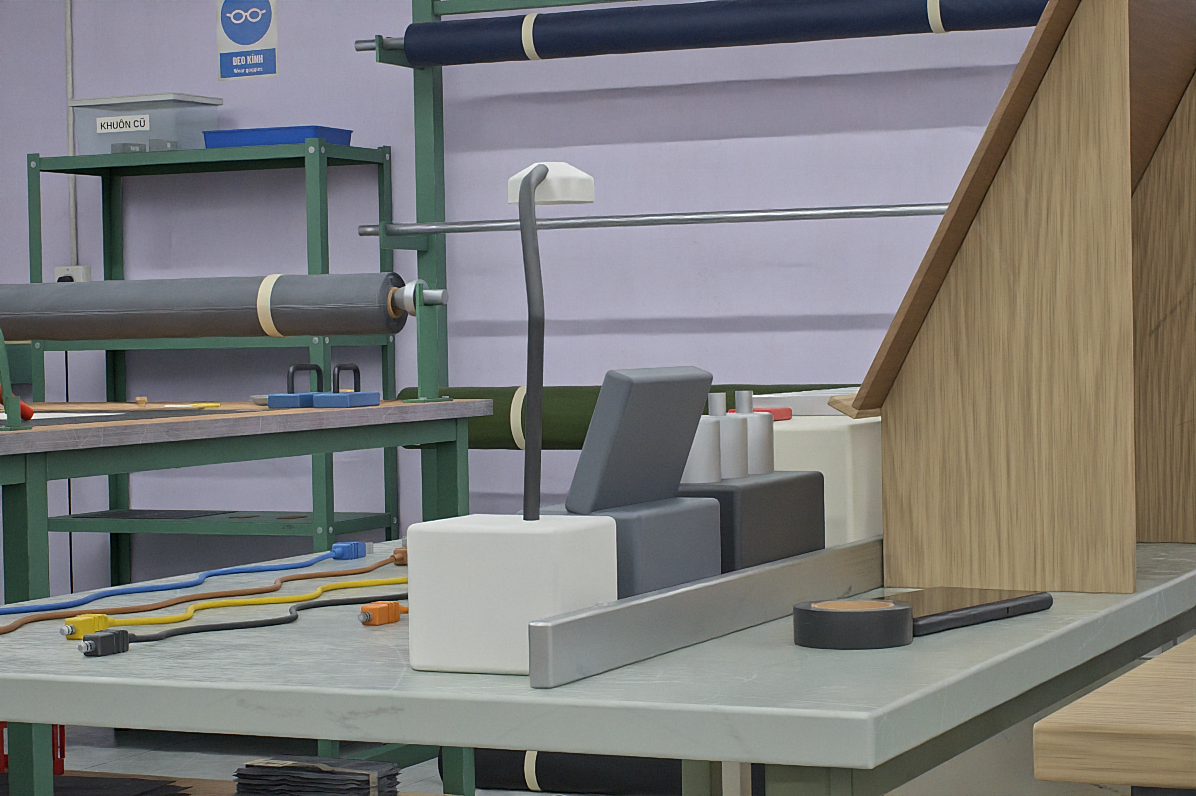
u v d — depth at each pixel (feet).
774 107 18.730
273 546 20.579
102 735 20.813
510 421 18.350
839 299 18.568
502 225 18.529
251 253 20.586
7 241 21.561
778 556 4.810
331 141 19.570
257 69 20.512
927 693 3.763
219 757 19.613
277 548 20.564
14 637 4.630
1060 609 4.767
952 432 5.157
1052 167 5.058
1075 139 5.038
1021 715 4.583
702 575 4.474
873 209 17.382
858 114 18.470
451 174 19.829
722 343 18.949
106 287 14.611
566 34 18.156
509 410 18.360
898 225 18.370
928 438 5.177
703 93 18.955
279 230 20.474
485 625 4.002
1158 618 5.133
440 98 19.541
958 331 5.146
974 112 18.119
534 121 19.526
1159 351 6.145
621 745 3.692
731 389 17.765
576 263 19.416
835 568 4.968
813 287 18.646
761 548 4.731
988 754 9.408
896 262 18.384
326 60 20.254
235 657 4.281
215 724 3.973
